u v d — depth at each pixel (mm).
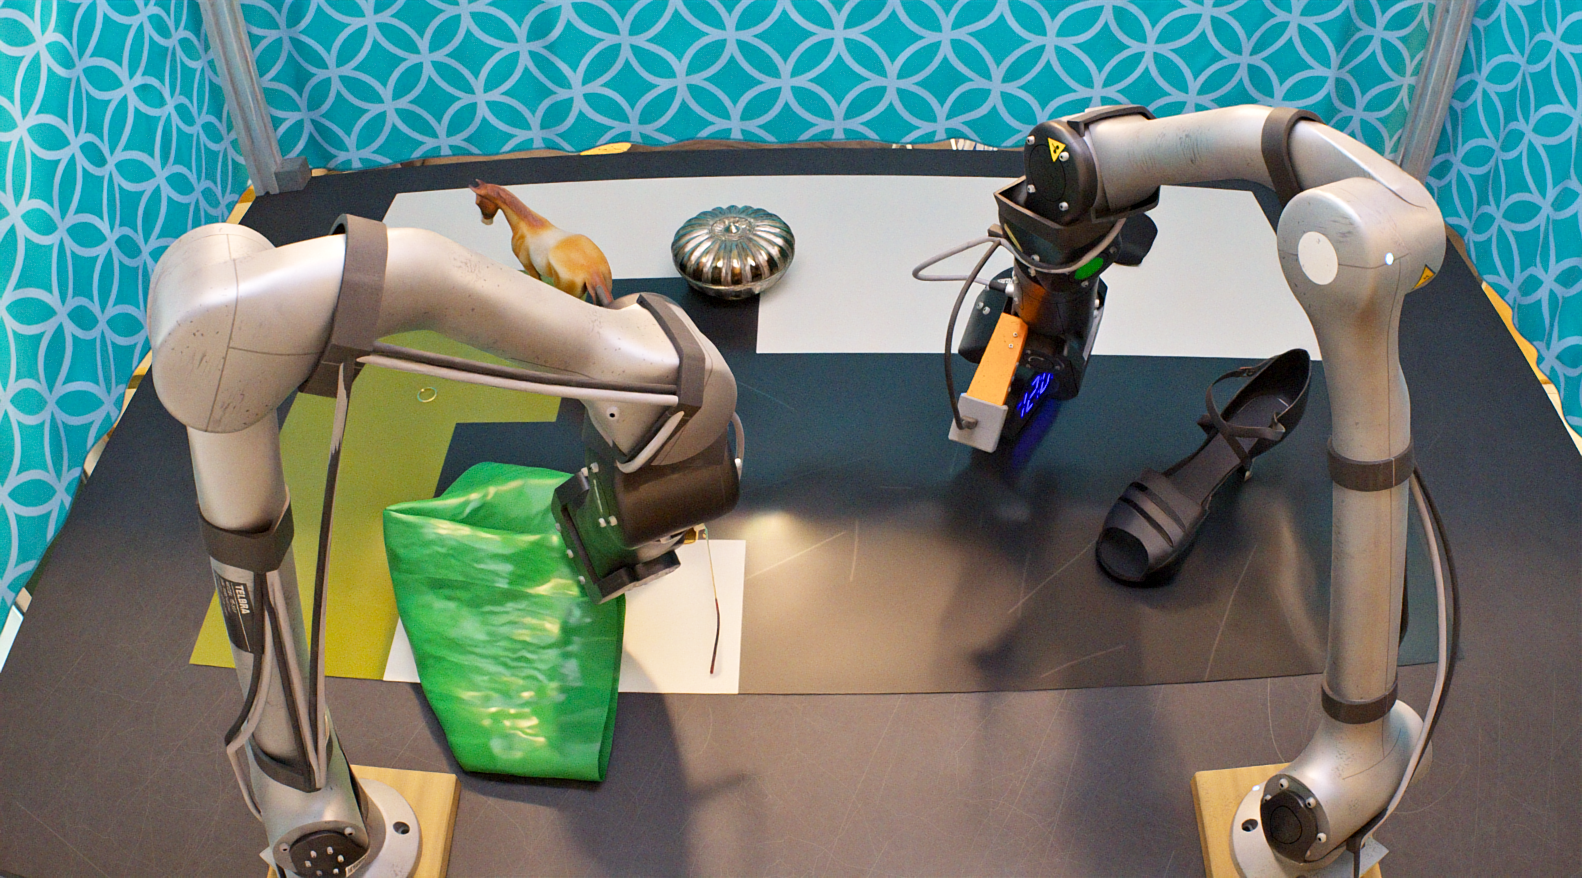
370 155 1367
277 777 574
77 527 936
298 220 1302
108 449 1014
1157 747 769
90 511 951
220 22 1155
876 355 1078
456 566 821
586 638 819
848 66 1297
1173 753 765
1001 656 832
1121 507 886
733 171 1328
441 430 1018
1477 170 1183
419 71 1289
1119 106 645
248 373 391
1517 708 760
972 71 1301
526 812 745
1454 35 1136
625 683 822
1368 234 440
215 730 782
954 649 838
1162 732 778
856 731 791
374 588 886
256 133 1282
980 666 826
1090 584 878
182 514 948
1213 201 1281
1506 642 809
